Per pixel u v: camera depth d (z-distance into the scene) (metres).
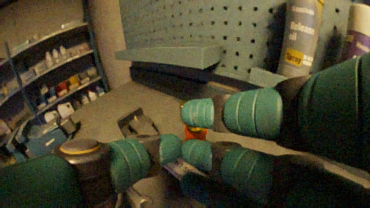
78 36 1.025
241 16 0.202
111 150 0.055
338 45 0.079
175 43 0.364
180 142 0.115
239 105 0.059
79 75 1.134
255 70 0.153
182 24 0.342
